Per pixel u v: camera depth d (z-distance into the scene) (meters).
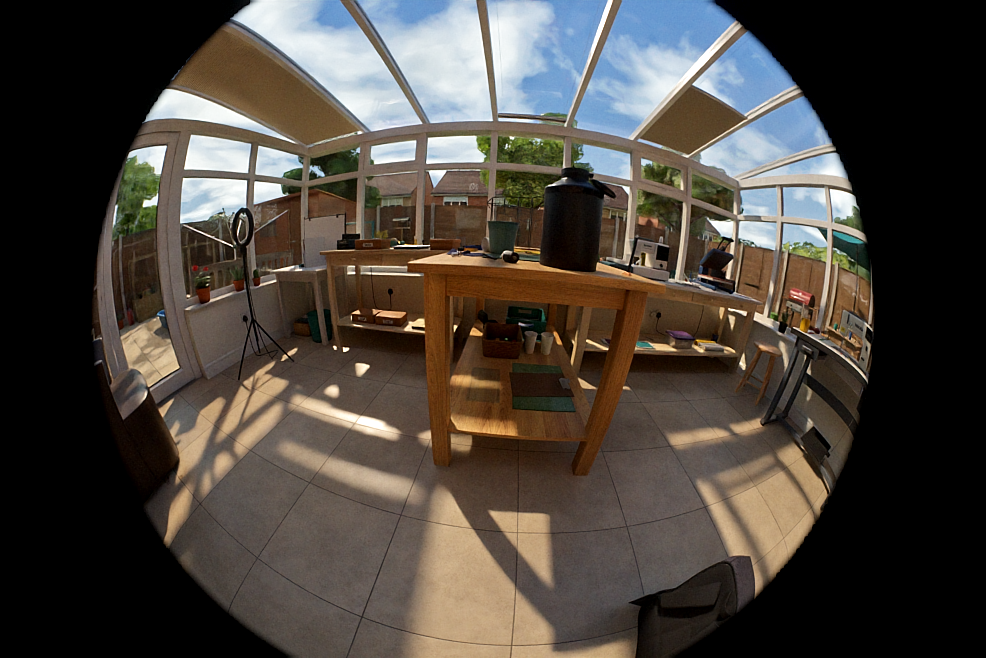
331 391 1.455
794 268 2.678
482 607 0.427
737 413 1.193
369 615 0.338
